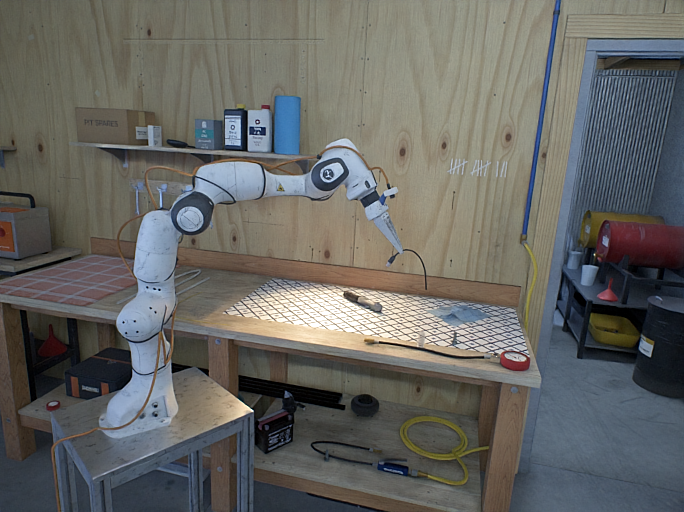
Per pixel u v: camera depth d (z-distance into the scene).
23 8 2.576
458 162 2.190
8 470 2.277
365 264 2.412
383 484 1.916
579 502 2.262
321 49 2.231
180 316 1.915
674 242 3.623
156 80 2.474
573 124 2.021
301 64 2.270
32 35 2.598
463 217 2.239
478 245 2.250
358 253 2.408
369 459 2.062
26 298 2.028
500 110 2.097
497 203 2.187
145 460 1.269
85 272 2.396
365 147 2.281
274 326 1.863
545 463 2.532
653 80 4.368
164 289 1.388
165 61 2.439
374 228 2.358
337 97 2.262
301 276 2.485
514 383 1.577
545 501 2.257
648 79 4.380
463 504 1.831
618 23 1.901
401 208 2.303
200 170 1.294
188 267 2.616
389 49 2.156
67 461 1.474
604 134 4.564
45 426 2.268
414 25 2.108
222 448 2.005
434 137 2.192
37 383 3.056
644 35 1.888
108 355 2.587
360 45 2.183
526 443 2.407
